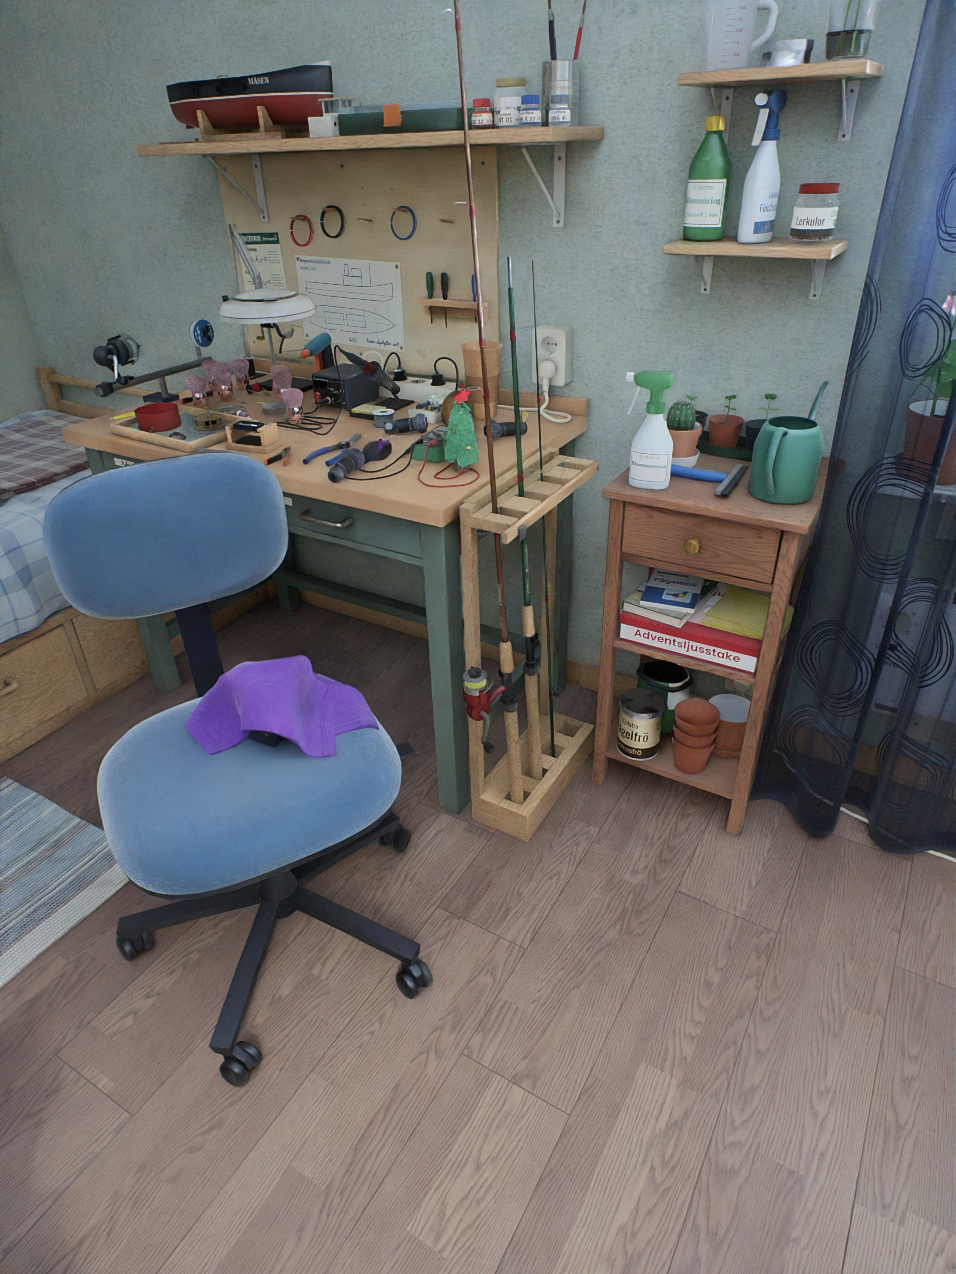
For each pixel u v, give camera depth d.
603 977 1.399
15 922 1.531
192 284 2.209
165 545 1.275
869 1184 1.111
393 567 2.318
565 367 1.711
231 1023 1.243
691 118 1.407
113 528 1.221
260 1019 1.351
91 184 2.231
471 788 1.686
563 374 1.719
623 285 1.603
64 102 2.142
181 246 2.165
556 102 1.371
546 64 1.404
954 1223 1.069
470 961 1.434
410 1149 1.169
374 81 1.673
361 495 1.406
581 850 1.650
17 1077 1.278
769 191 1.308
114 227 2.262
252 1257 1.060
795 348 1.493
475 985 1.393
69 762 1.941
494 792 1.698
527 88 1.524
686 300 1.554
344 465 1.447
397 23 1.593
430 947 1.462
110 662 2.137
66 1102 1.242
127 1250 1.072
